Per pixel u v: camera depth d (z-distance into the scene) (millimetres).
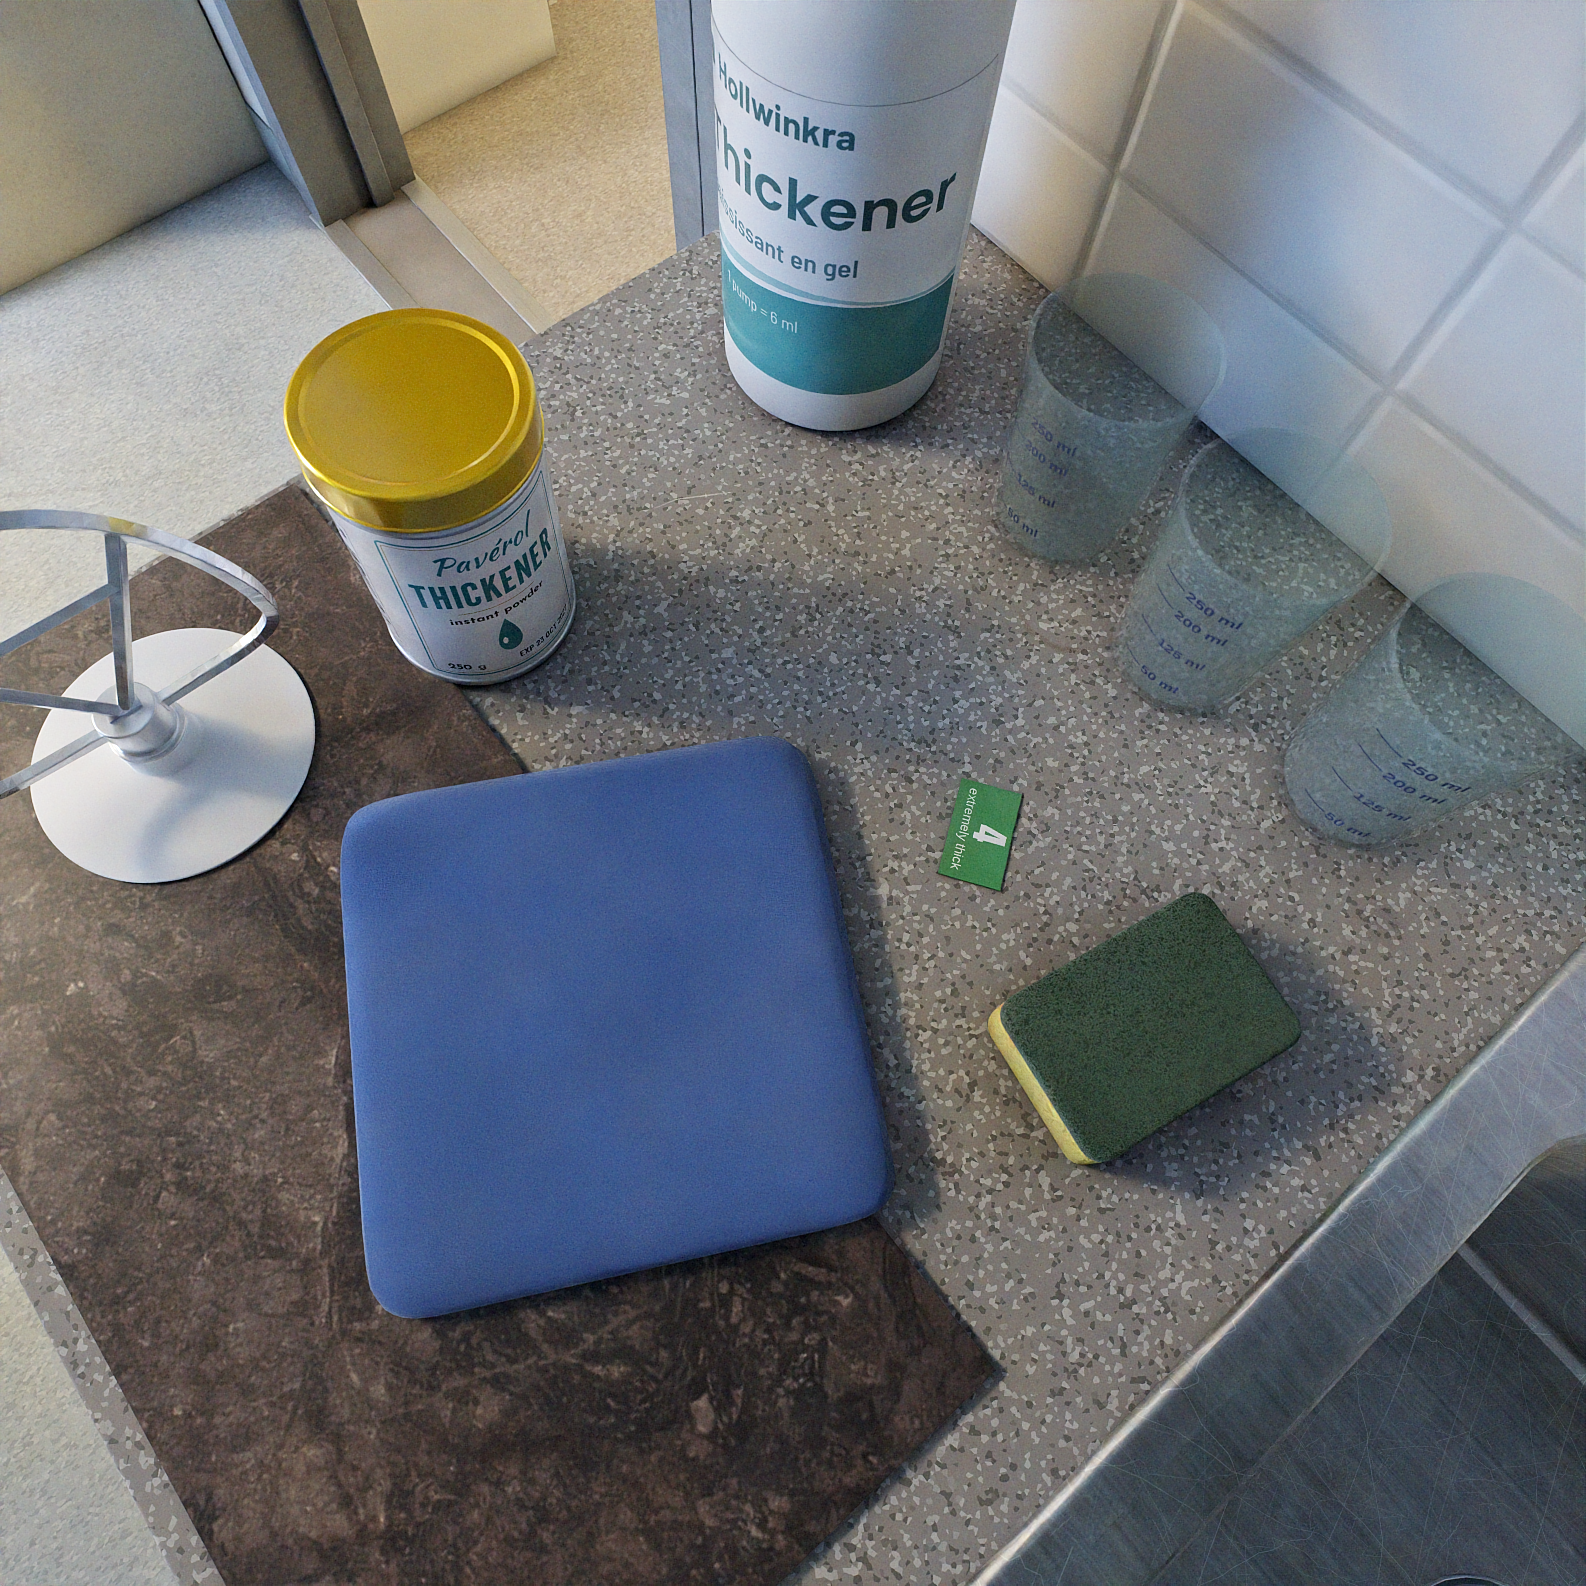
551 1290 383
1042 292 565
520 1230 384
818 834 441
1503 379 406
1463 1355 541
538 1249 382
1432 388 430
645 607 494
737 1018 413
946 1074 421
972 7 357
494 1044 407
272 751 457
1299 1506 517
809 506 515
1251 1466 373
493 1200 387
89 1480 1145
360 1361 379
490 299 1736
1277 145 421
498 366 382
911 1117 415
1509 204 369
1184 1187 407
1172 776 468
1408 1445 527
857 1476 369
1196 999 401
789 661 485
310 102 1620
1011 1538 366
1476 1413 532
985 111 400
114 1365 378
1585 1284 502
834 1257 394
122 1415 375
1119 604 498
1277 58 401
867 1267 393
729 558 504
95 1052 416
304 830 449
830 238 422
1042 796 463
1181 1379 381
